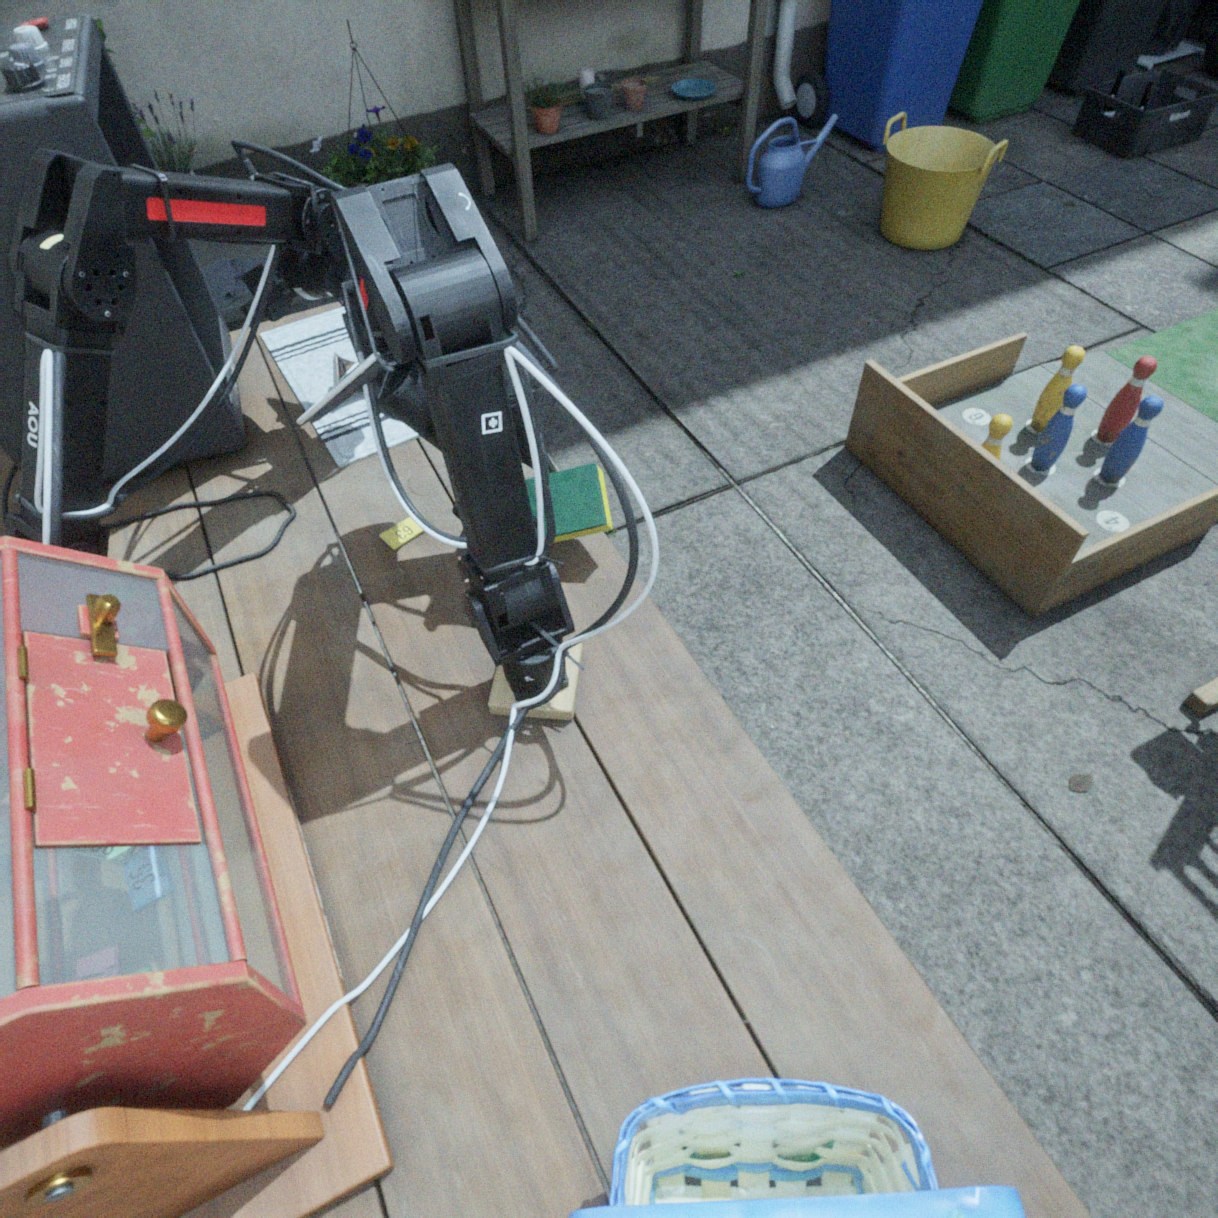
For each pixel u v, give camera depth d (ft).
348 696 2.685
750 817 2.368
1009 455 6.696
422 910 2.205
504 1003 2.075
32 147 2.454
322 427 3.566
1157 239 9.090
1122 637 5.689
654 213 9.912
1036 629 5.759
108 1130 1.339
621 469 1.870
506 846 2.339
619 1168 1.551
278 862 2.271
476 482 2.047
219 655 2.811
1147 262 8.795
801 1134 1.697
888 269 8.898
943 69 10.259
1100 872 4.657
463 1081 1.968
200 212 2.422
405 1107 1.937
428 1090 1.958
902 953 2.117
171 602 1.938
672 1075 1.960
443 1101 1.942
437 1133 1.902
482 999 2.083
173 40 8.099
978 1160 1.833
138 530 3.217
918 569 6.151
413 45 9.055
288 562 3.078
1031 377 7.345
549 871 2.288
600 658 2.746
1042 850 4.752
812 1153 1.758
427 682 2.709
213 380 3.173
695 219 9.767
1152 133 10.217
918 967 4.373
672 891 2.260
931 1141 1.858
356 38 8.772
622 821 2.374
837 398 7.499
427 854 2.332
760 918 2.186
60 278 2.154
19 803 1.359
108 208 2.149
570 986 2.095
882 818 4.910
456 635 2.830
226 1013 1.434
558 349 8.152
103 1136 1.327
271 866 2.264
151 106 7.909
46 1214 1.416
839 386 7.610
